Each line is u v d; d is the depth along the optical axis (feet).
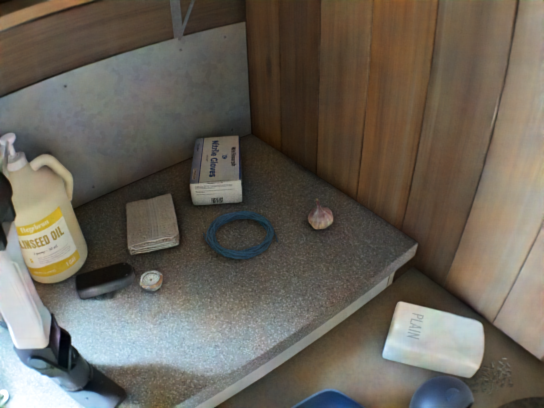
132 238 2.912
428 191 2.673
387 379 2.340
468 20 1.918
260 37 3.439
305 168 3.698
